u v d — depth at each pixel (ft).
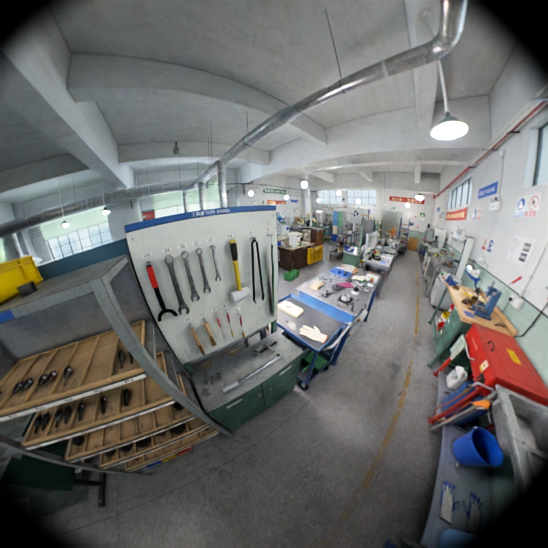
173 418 1.392
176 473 1.339
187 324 2.179
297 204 33.421
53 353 0.705
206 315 2.368
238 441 2.432
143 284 1.621
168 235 1.701
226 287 2.479
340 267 6.990
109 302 0.726
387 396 2.877
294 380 3.560
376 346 5.033
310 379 3.823
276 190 28.684
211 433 2.016
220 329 2.619
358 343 5.486
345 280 5.704
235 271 2.360
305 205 33.438
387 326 5.944
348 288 5.084
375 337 5.527
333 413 2.969
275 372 2.617
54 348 0.760
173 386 1.251
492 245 2.167
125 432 0.935
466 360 1.915
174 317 2.012
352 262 10.195
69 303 0.947
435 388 2.265
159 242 1.647
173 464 1.529
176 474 1.316
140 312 1.684
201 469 1.576
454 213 6.459
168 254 1.766
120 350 1.061
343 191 28.804
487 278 2.334
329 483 1.190
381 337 5.414
